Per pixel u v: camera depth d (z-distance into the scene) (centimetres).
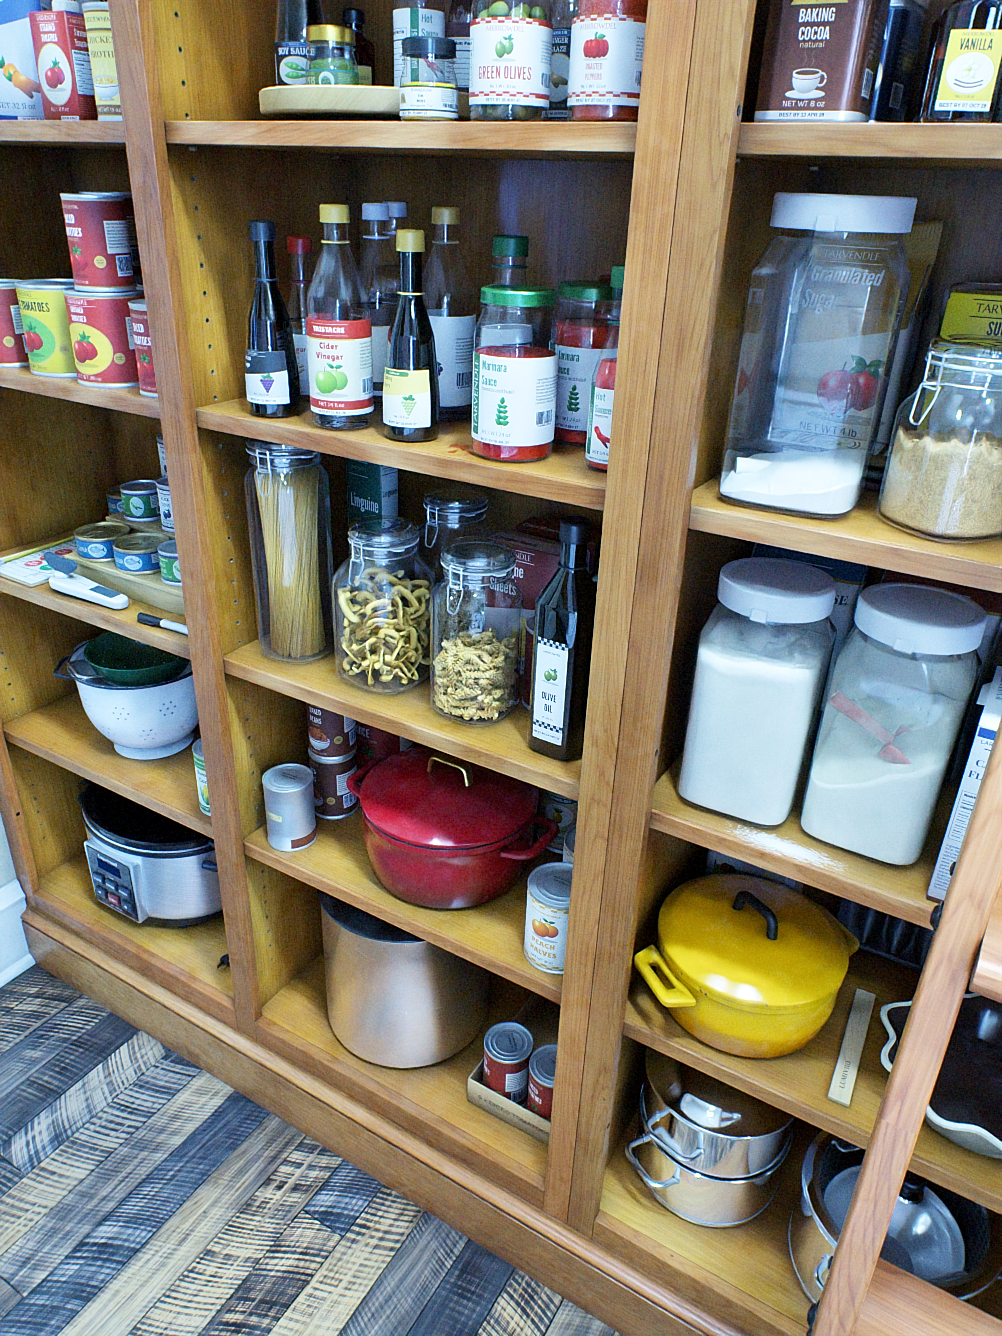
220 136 100.5
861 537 82.1
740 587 93.1
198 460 119.7
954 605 91.0
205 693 134.9
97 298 122.2
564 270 121.9
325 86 96.2
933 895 92.0
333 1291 141.2
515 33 82.3
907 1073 49.4
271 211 120.9
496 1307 139.9
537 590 125.4
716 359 89.7
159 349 114.0
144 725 160.6
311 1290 141.2
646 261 80.0
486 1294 141.5
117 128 107.4
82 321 123.7
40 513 172.3
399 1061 153.6
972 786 85.9
